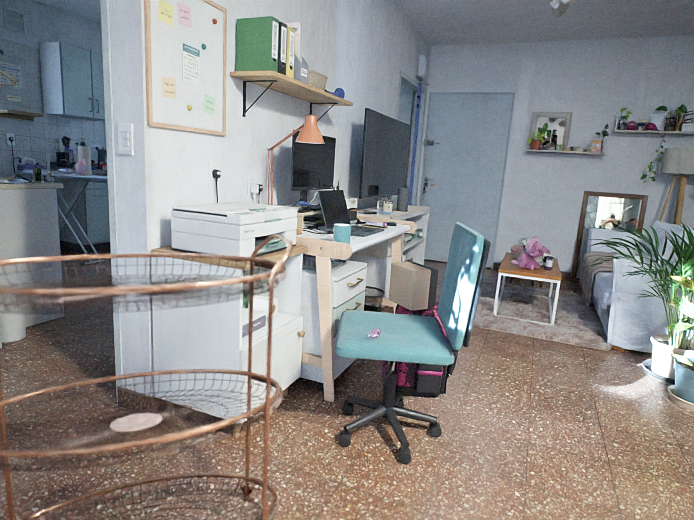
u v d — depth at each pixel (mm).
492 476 1711
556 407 2260
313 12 2774
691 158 4223
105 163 5324
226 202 2082
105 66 1751
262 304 2043
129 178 1802
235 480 1602
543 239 5229
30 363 2370
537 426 2076
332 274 2148
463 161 5431
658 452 1933
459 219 5557
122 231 1862
